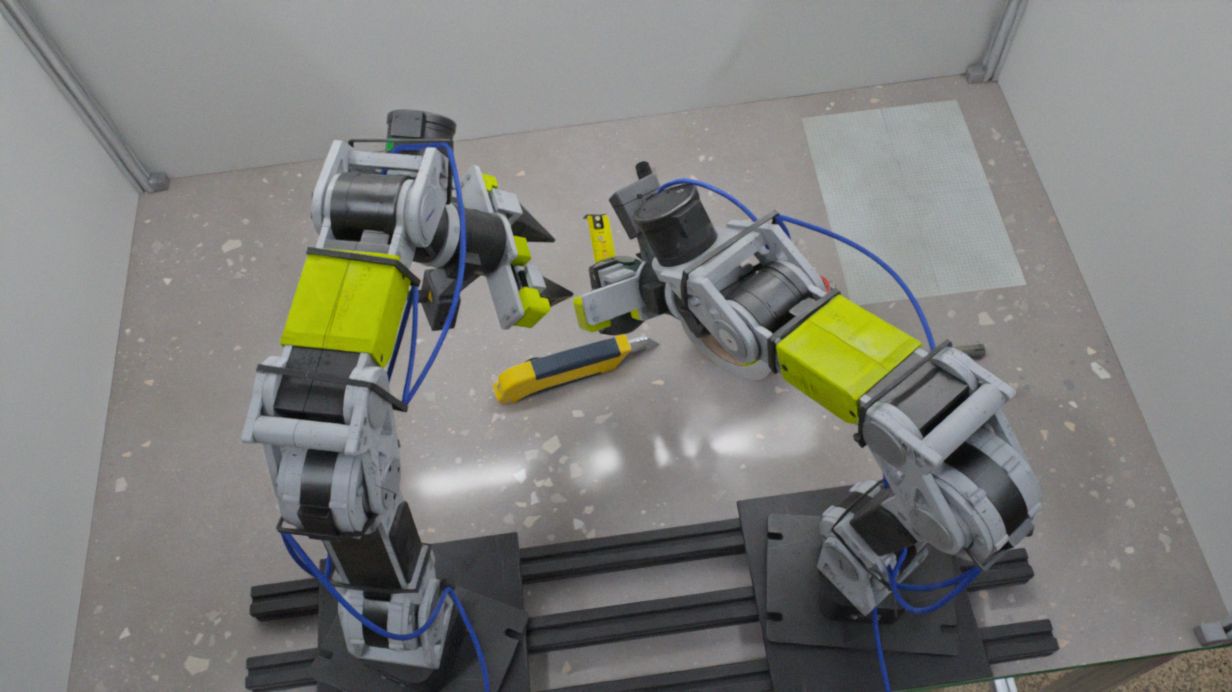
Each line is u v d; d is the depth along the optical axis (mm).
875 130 1320
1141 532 1036
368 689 953
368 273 700
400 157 763
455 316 908
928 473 638
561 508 1081
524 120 1330
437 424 1139
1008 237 1225
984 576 991
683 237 787
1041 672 983
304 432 650
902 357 685
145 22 1117
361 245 715
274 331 1212
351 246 715
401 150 802
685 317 819
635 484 1090
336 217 723
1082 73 1128
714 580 1034
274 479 701
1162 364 1047
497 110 1307
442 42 1196
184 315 1231
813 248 1232
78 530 1072
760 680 953
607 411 1136
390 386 1166
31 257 1053
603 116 1343
